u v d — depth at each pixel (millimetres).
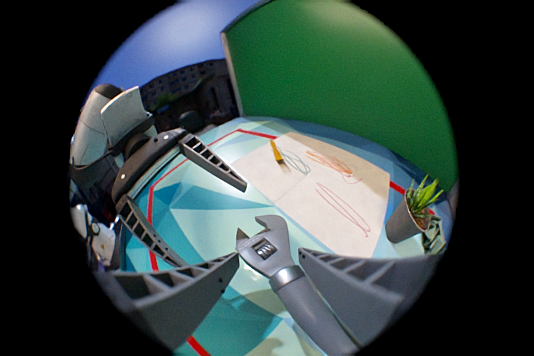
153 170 87
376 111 245
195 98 7417
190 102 7351
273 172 288
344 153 297
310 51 257
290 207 208
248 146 423
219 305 91
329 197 204
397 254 70
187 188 307
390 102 169
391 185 172
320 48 218
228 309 87
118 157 64
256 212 214
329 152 312
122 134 59
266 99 636
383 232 115
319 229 165
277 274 55
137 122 77
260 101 681
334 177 238
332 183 227
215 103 6093
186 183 328
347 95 305
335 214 176
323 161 286
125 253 122
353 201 182
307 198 214
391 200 148
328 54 221
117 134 51
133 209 52
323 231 160
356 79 226
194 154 108
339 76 270
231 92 8710
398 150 235
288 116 614
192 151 106
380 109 225
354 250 119
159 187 353
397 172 190
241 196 250
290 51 309
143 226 51
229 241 177
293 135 431
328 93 363
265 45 339
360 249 116
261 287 115
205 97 6224
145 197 327
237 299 101
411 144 163
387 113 207
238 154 391
